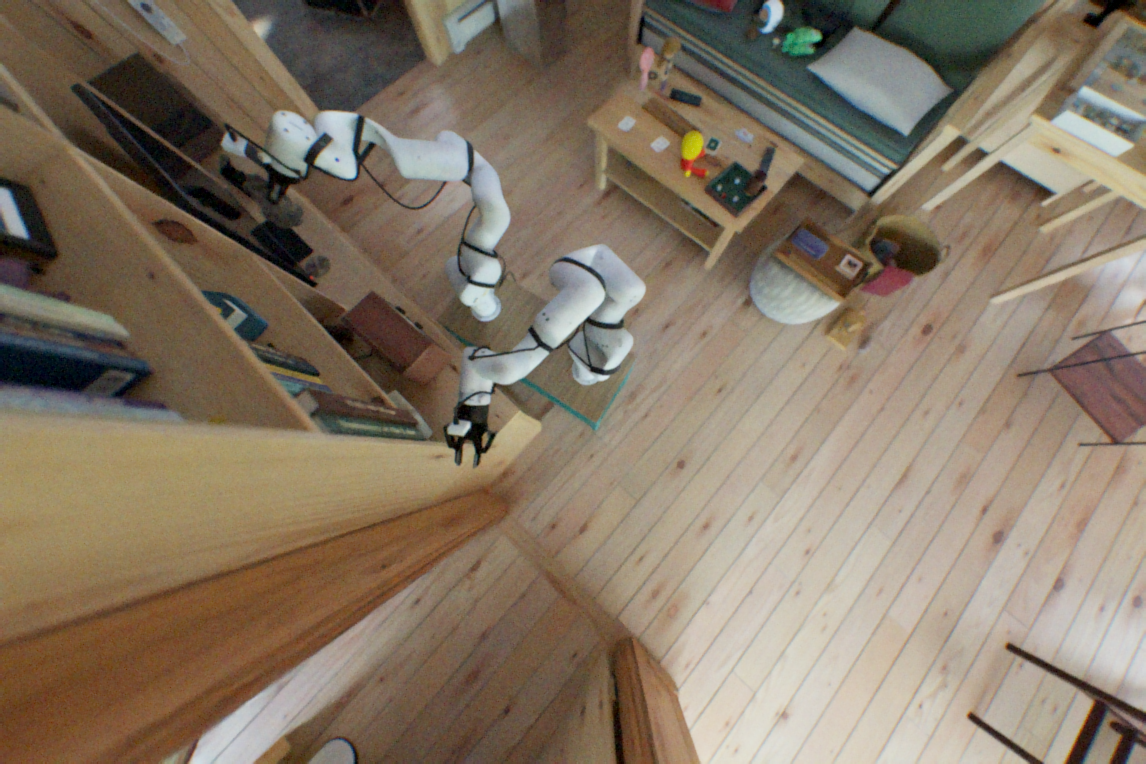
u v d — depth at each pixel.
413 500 0.931
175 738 0.350
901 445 1.719
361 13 2.407
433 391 1.168
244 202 1.357
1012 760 1.412
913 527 1.627
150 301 0.510
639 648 1.466
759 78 1.802
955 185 1.646
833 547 1.609
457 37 2.278
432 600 1.567
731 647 1.515
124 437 0.265
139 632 0.374
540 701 1.472
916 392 1.782
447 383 1.175
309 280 1.169
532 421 1.451
